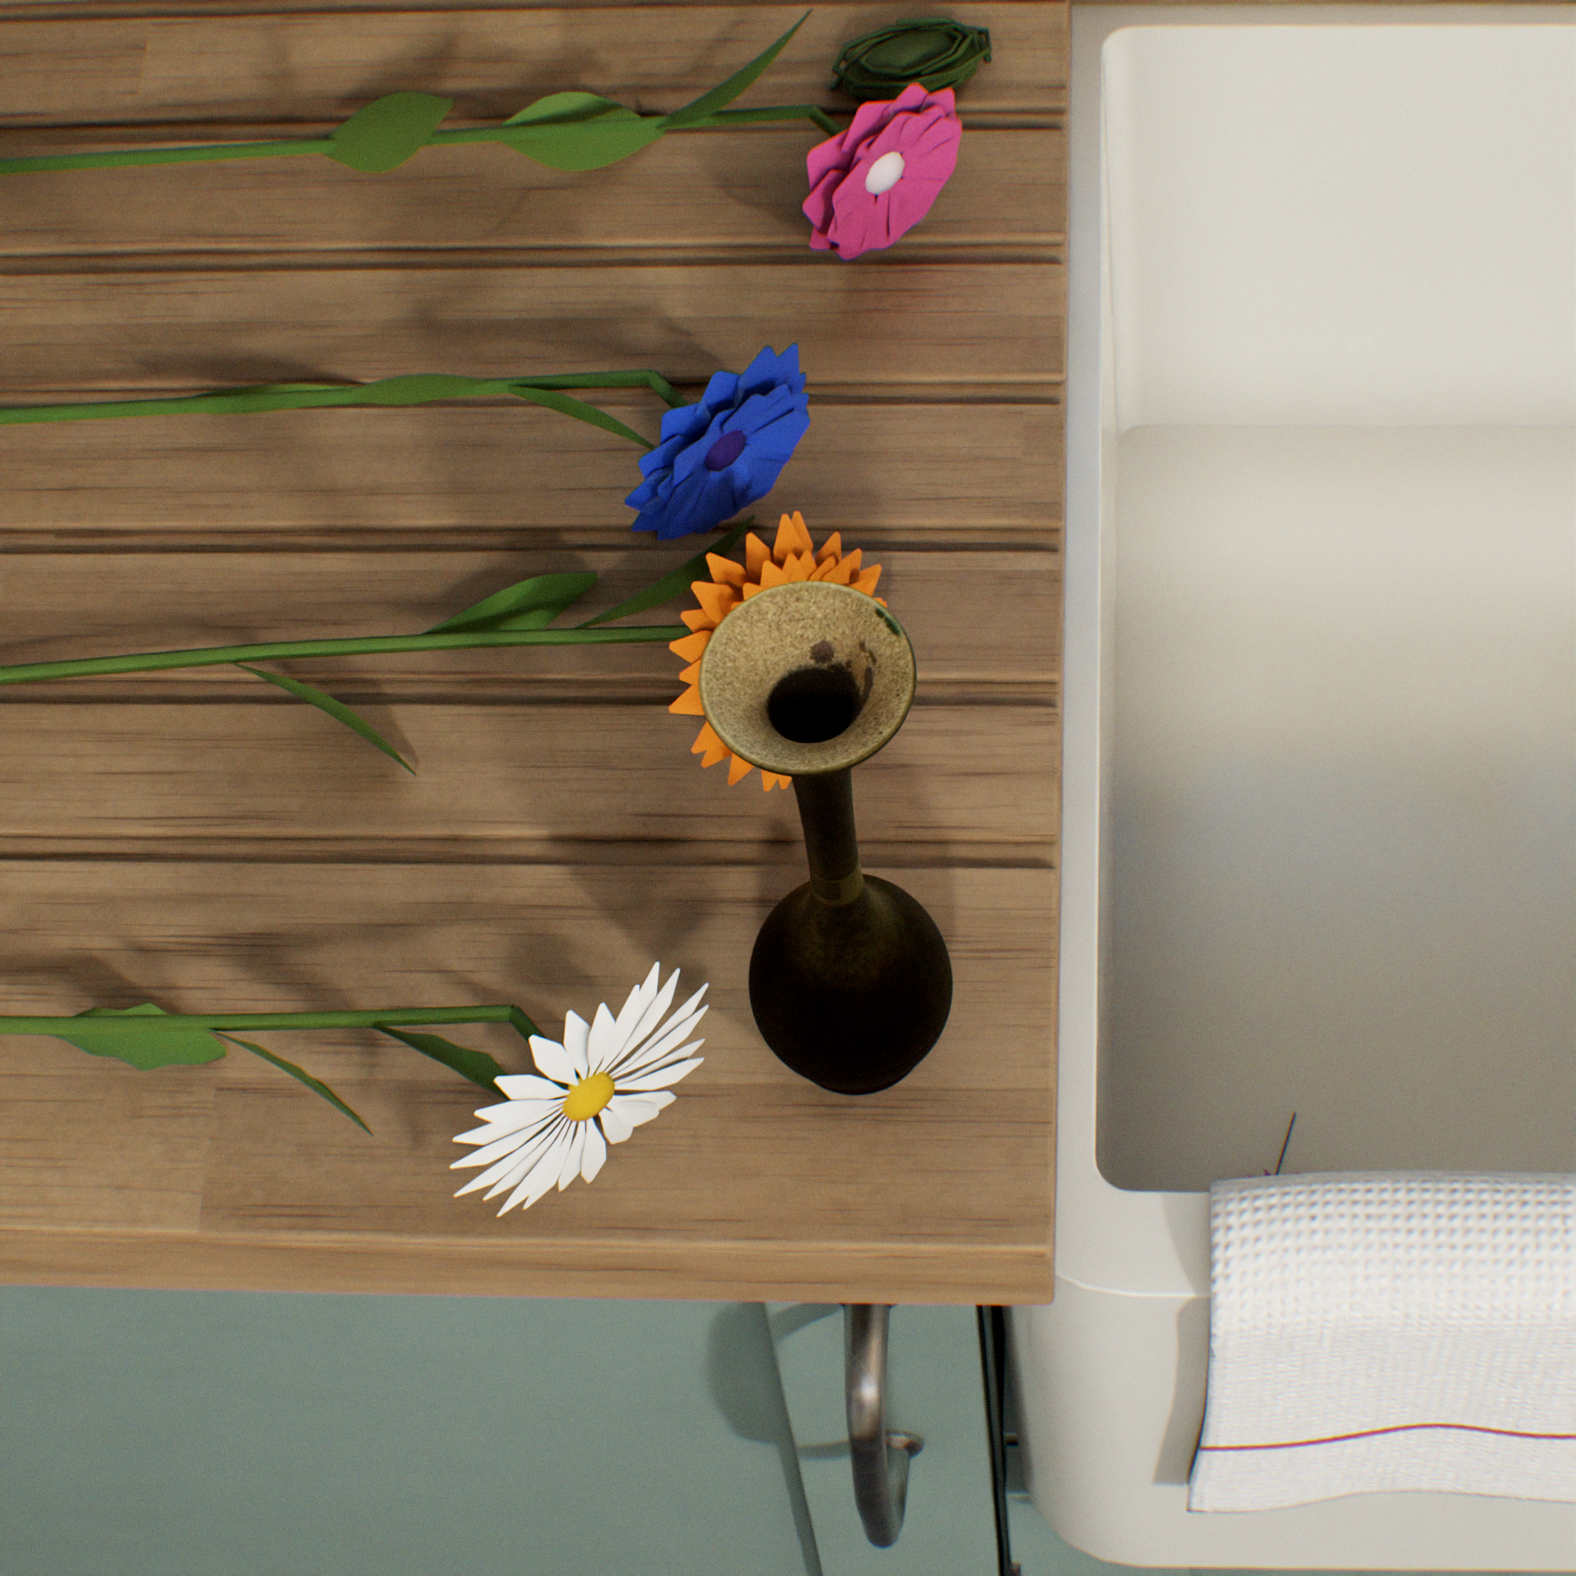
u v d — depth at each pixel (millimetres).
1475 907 1316
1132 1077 1295
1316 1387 1062
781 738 858
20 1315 1186
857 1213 996
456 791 1066
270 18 1210
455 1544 1361
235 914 1053
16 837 1075
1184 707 1363
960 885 1040
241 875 1059
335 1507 1332
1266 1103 1286
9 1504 1351
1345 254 1329
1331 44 1236
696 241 1154
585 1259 1007
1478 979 1302
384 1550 1372
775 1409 1223
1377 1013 1299
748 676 864
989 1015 1020
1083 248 1192
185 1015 1005
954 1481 1251
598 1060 961
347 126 1159
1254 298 1353
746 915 1041
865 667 864
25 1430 1280
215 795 1072
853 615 864
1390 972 1306
